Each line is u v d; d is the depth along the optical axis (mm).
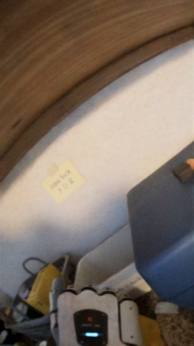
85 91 311
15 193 323
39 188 337
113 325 79
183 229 120
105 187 370
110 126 353
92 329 69
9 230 329
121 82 342
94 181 363
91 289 119
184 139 392
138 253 127
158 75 356
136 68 344
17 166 317
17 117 224
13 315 172
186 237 111
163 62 354
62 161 341
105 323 79
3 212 320
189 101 381
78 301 99
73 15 117
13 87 153
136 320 91
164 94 366
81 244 378
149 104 363
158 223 149
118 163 368
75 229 369
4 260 331
